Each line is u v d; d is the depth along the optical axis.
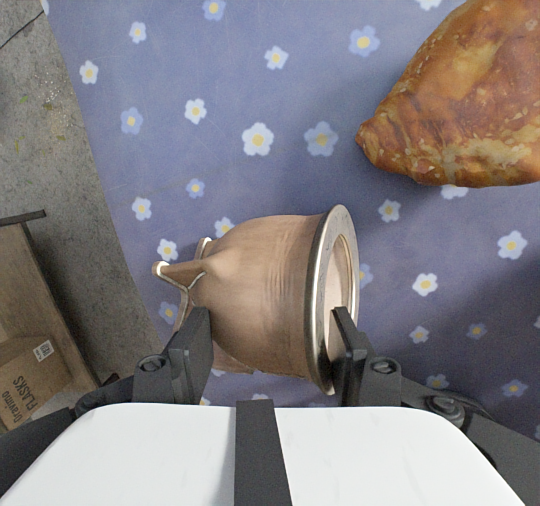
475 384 0.203
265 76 0.174
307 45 0.164
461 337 0.195
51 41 0.962
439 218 0.177
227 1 0.165
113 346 1.324
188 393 0.110
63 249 1.222
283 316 0.120
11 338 1.267
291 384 0.236
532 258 0.170
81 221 1.157
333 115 0.173
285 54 0.168
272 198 0.196
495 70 0.109
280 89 0.175
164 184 0.209
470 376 0.202
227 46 0.173
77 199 1.131
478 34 0.109
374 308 0.203
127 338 1.286
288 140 0.183
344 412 0.068
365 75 0.162
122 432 0.061
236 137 0.189
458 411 0.079
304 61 0.167
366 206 0.184
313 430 0.062
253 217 0.202
